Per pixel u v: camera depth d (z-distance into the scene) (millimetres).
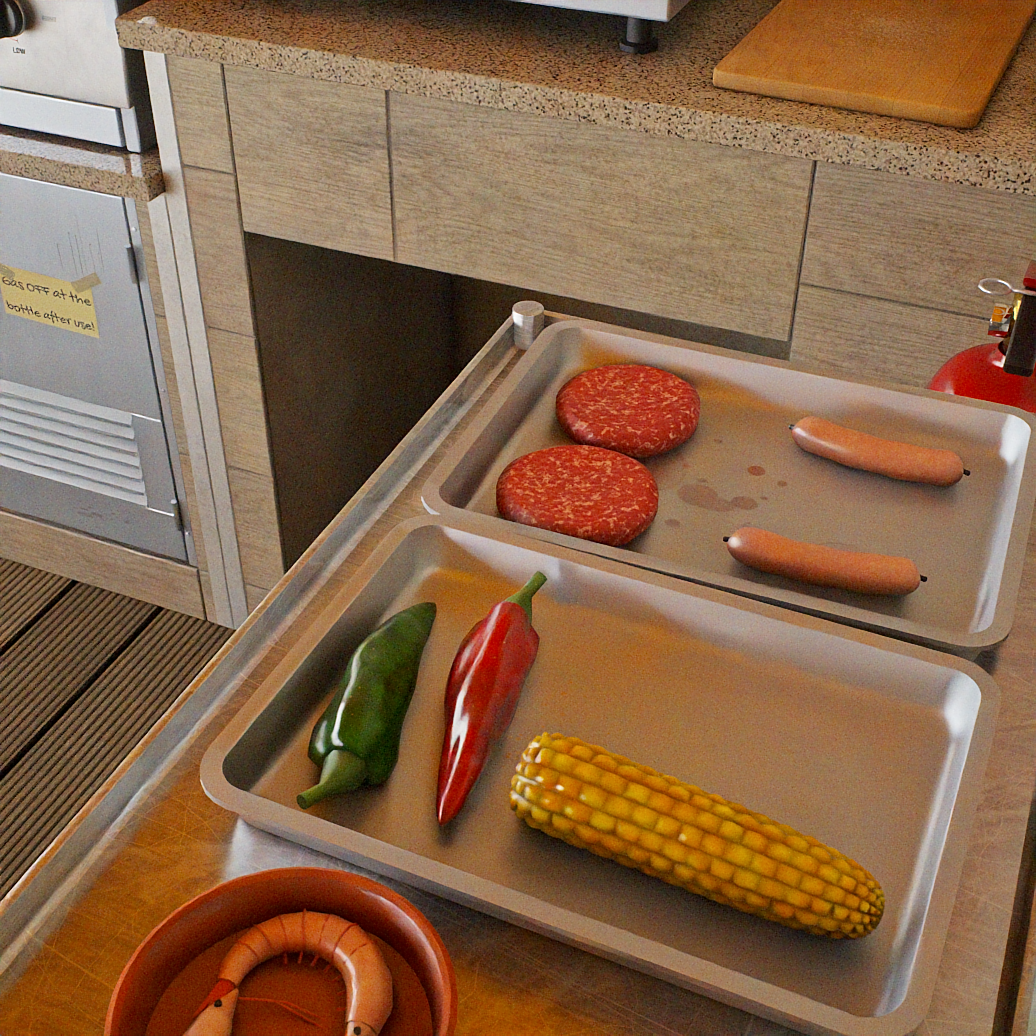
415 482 947
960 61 1350
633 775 673
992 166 1218
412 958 632
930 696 766
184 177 1619
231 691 787
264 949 631
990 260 1298
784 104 1308
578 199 1432
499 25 1483
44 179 1665
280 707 742
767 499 928
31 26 1613
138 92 1625
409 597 847
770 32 1415
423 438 969
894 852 695
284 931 634
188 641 2046
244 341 1727
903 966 626
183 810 719
